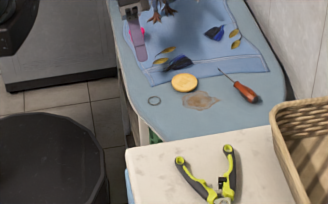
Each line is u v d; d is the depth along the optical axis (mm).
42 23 2411
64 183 1920
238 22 1554
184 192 842
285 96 1367
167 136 1256
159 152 901
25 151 2032
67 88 2664
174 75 1392
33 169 1969
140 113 1326
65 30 2459
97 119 2507
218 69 1393
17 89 2621
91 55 2575
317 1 1175
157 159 891
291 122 887
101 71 2651
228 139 917
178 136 1246
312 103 872
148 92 1354
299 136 904
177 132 1255
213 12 1587
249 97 1302
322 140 902
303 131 900
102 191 1952
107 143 2400
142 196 838
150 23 1558
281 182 849
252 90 1315
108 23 2480
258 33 1515
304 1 1244
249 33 1516
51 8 2372
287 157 786
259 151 896
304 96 1338
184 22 1557
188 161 886
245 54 1445
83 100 2600
